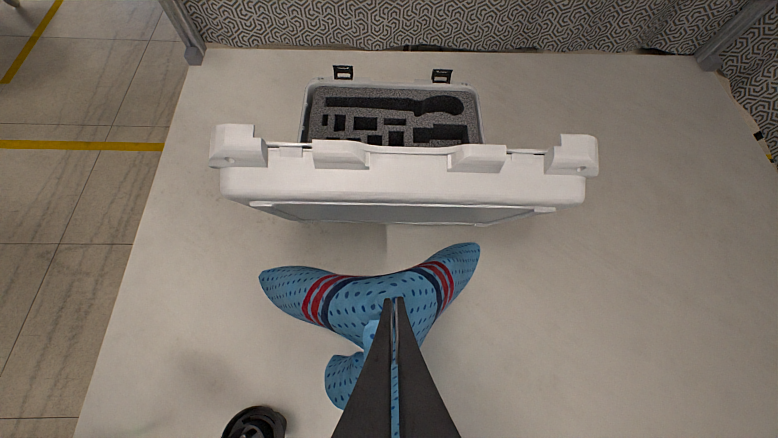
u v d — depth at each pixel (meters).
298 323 0.504
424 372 0.138
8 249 1.256
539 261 0.566
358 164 0.270
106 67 1.674
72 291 1.202
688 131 0.709
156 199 0.581
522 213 0.353
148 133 1.514
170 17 0.648
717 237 0.602
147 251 0.541
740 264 0.582
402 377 0.137
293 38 0.749
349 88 0.629
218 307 0.508
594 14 0.716
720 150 0.691
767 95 0.704
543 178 0.282
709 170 0.667
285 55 0.749
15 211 1.323
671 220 0.613
